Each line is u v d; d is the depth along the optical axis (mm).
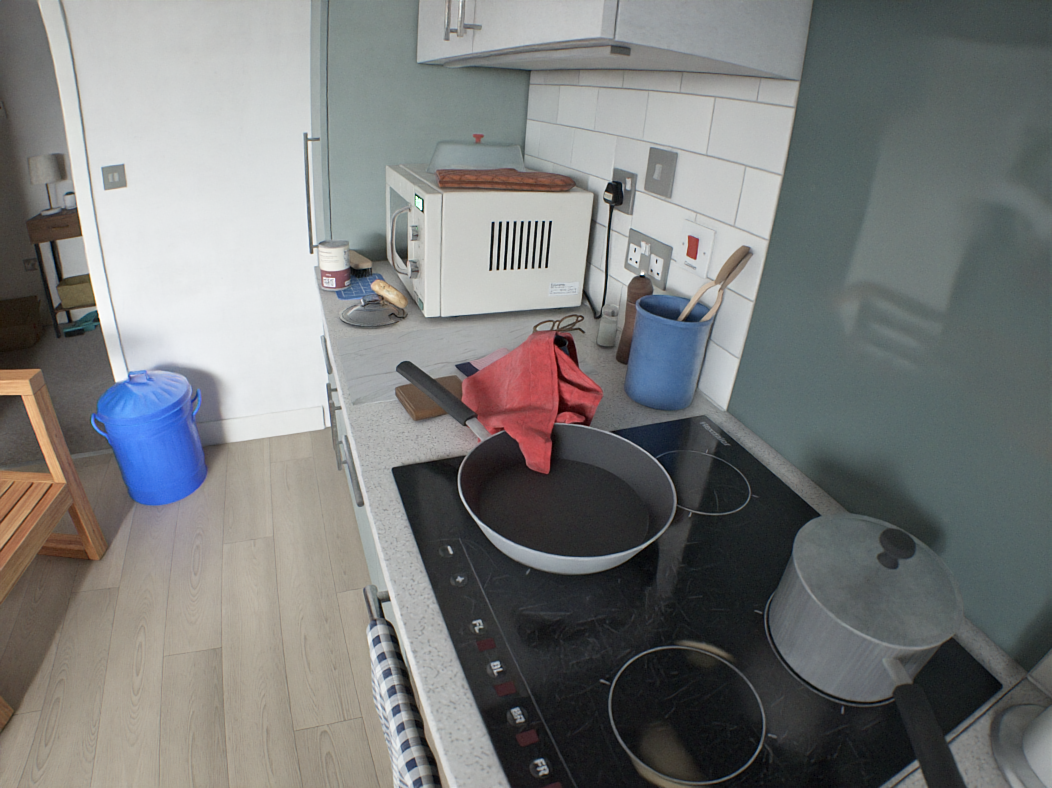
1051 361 453
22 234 2960
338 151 1398
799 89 690
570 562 577
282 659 1458
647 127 1030
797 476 807
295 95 1765
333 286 1335
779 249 792
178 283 1930
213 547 1790
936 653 518
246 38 1598
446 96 1425
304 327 2214
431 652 520
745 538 677
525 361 842
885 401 661
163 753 1152
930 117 525
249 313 2098
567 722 460
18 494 1403
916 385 615
